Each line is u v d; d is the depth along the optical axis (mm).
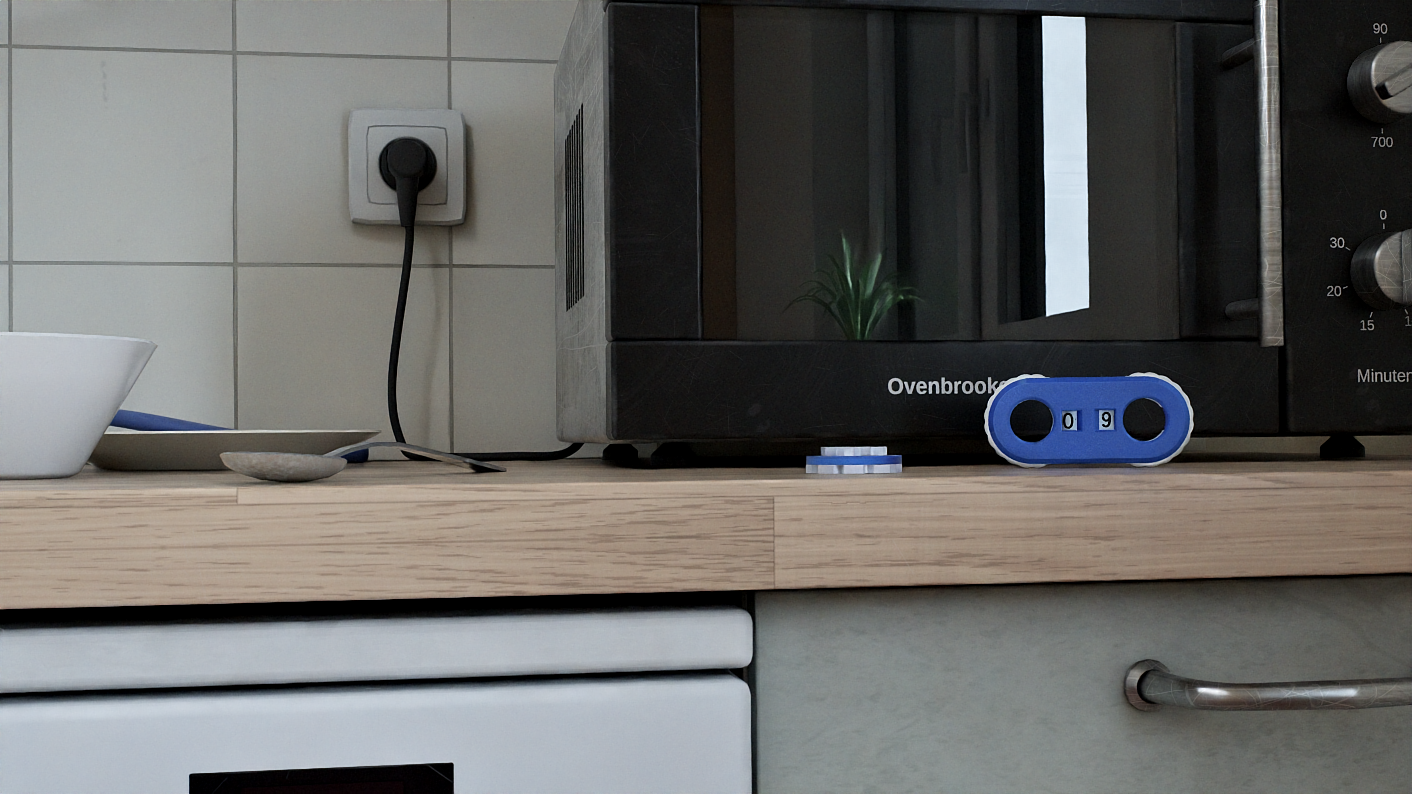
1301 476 636
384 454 1180
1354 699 631
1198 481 629
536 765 588
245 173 1168
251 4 1171
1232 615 673
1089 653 662
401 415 1183
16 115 1143
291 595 572
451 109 1193
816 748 643
